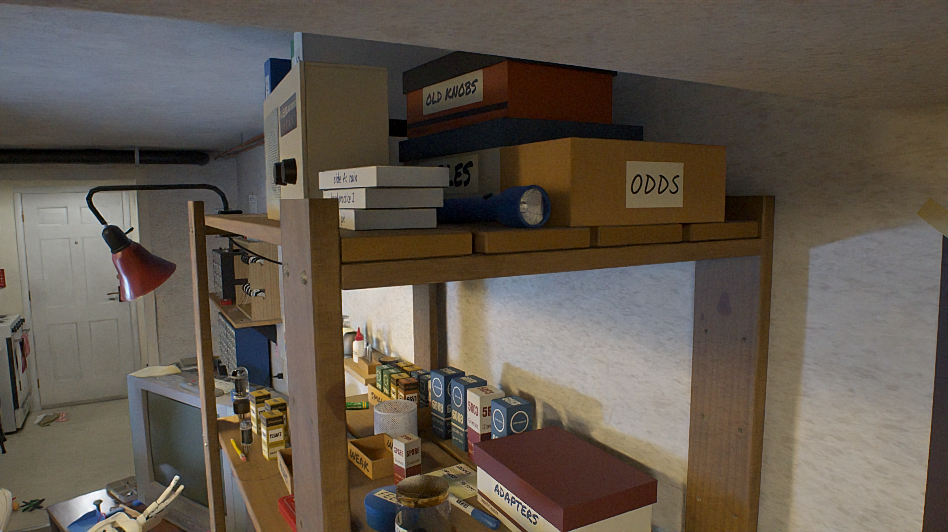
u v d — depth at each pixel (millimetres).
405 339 1582
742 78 418
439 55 1078
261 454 1049
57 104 1804
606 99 733
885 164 558
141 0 240
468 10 264
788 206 648
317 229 400
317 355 408
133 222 5639
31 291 5277
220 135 2801
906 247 547
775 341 671
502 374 1179
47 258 5320
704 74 405
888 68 378
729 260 671
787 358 660
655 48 334
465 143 701
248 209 3448
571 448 854
